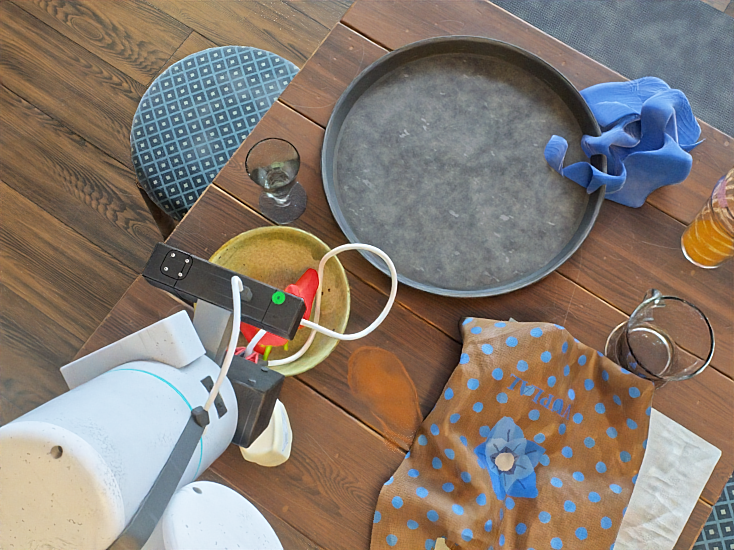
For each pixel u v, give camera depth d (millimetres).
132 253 1758
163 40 1909
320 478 891
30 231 1773
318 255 917
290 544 1585
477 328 888
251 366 668
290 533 1591
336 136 1002
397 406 913
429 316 943
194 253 966
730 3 1933
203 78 1338
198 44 1905
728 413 910
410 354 931
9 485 422
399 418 909
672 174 975
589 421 902
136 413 475
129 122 1848
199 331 610
